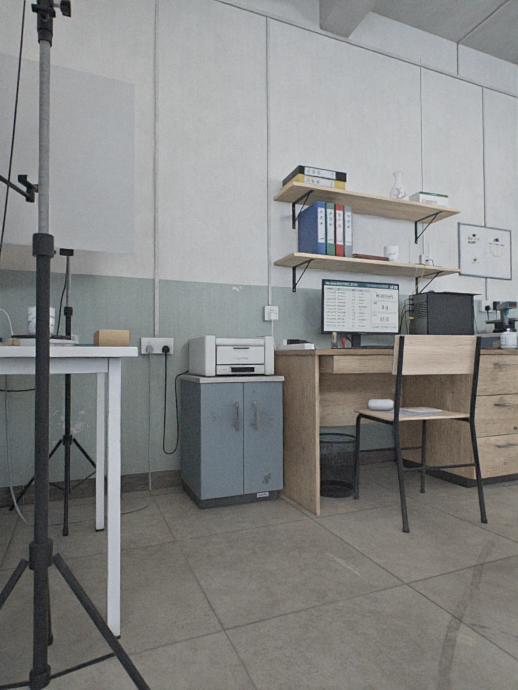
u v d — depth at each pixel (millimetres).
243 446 2072
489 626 1143
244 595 1298
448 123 3244
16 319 2122
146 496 2233
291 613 1208
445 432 2474
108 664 1008
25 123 1619
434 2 2918
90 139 1705
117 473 1107
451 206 3234
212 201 2522
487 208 3378
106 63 2315
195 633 1121
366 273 2925
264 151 2657
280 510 2021
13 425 2106
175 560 1525
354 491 2178
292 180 2525
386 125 3021
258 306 2616
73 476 2202
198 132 2500
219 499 2068
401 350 1790
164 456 2379
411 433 2726
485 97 3401
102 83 1728
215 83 2547
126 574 1428
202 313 2482
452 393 2429
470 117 3333
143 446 2337
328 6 2730
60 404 2187
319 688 931
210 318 2499
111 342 1105
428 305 2626
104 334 1098
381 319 2649
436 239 3170
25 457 2122
